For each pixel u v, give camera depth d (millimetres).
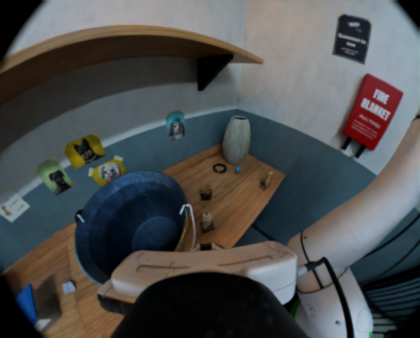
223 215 496
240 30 424
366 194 125
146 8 158
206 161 779
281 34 351
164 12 199
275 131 663
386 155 253
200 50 272
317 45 283
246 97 687
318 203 628
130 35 107
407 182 57
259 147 800
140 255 108
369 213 106
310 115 478
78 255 125
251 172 723
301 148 590
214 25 337
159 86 371
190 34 173
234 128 598
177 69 377
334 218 164
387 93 157
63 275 154
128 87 293
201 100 547
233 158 698
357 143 354
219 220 477
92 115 248
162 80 365
